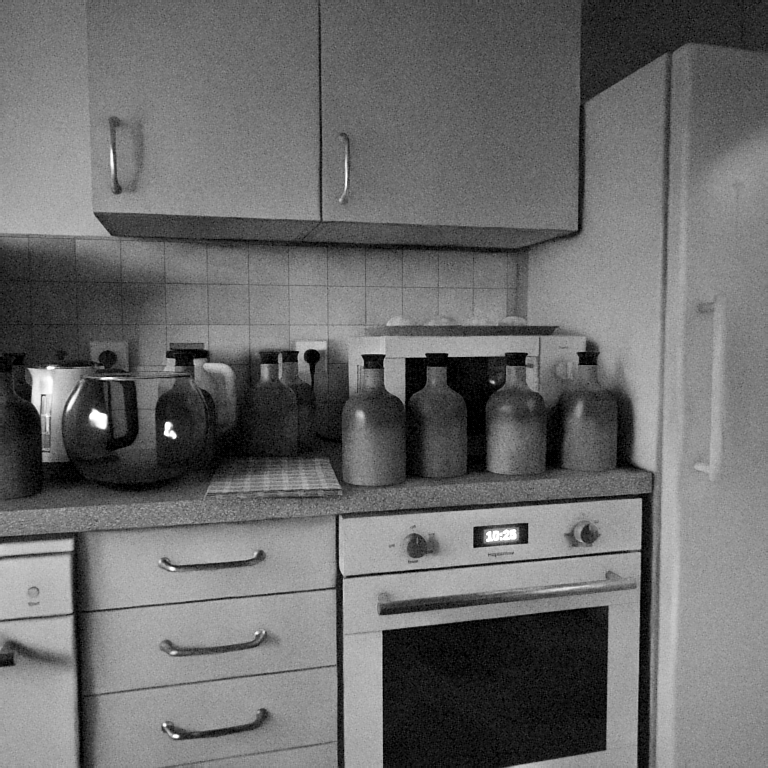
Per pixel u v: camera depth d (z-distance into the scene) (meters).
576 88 1.606
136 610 1.191
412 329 1.505
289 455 1.538
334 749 1.295
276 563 1.246
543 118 1.590
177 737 1.182
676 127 1.324
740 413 1.369
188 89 1.396
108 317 1.686
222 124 1.416
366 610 1.250
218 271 1.744
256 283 1.769
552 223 1.612
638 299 1.448
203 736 1.187
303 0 1.441
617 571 1.375
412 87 1.510
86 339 1.677
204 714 1.230
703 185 1.317
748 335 1.363
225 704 1.239
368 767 1.269
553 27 1.583
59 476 1.330
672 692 1.374
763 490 1.394
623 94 1.484
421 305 1.882
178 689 1.216
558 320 1.770
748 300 1.358
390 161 1.508
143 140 1.381
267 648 1.251
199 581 1.214
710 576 1.375
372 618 1.253
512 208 1.585
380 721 1.269
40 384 1.351
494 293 1.933
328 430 1.839
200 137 1.407
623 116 1.486
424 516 1.266
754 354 1.369
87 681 1.178
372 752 1.269
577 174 1.620
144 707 1.204
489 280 1.927
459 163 1.547
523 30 1.565
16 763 1.137
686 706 1.380
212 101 1.409
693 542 1.360
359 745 1.262
